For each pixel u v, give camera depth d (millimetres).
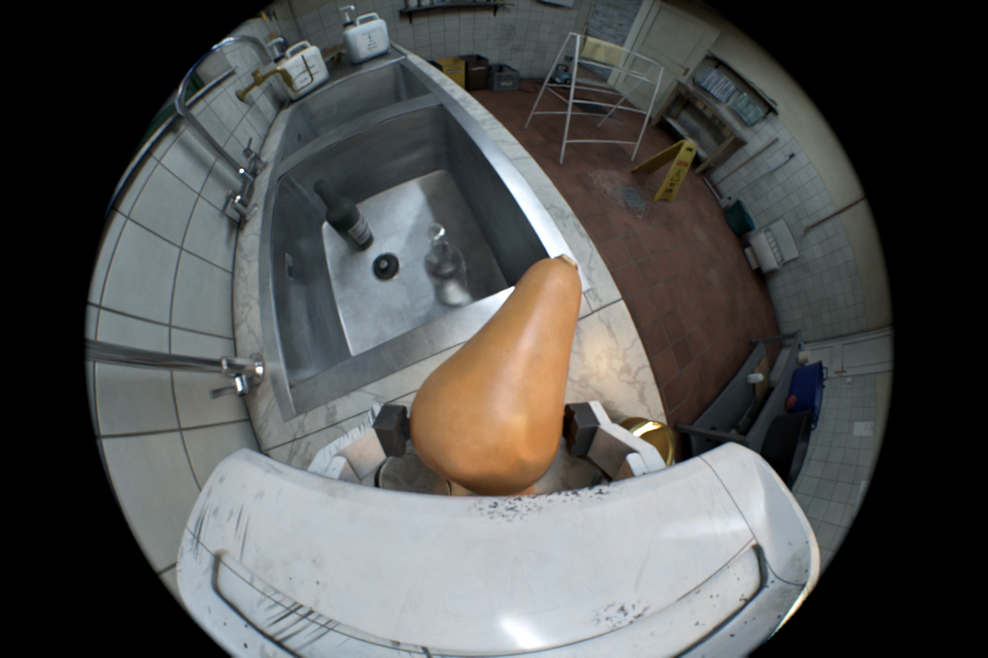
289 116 336
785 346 1318
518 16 637
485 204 440
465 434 71
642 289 1281
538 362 85
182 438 94
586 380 282
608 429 78
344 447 68
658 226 1364
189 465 89
